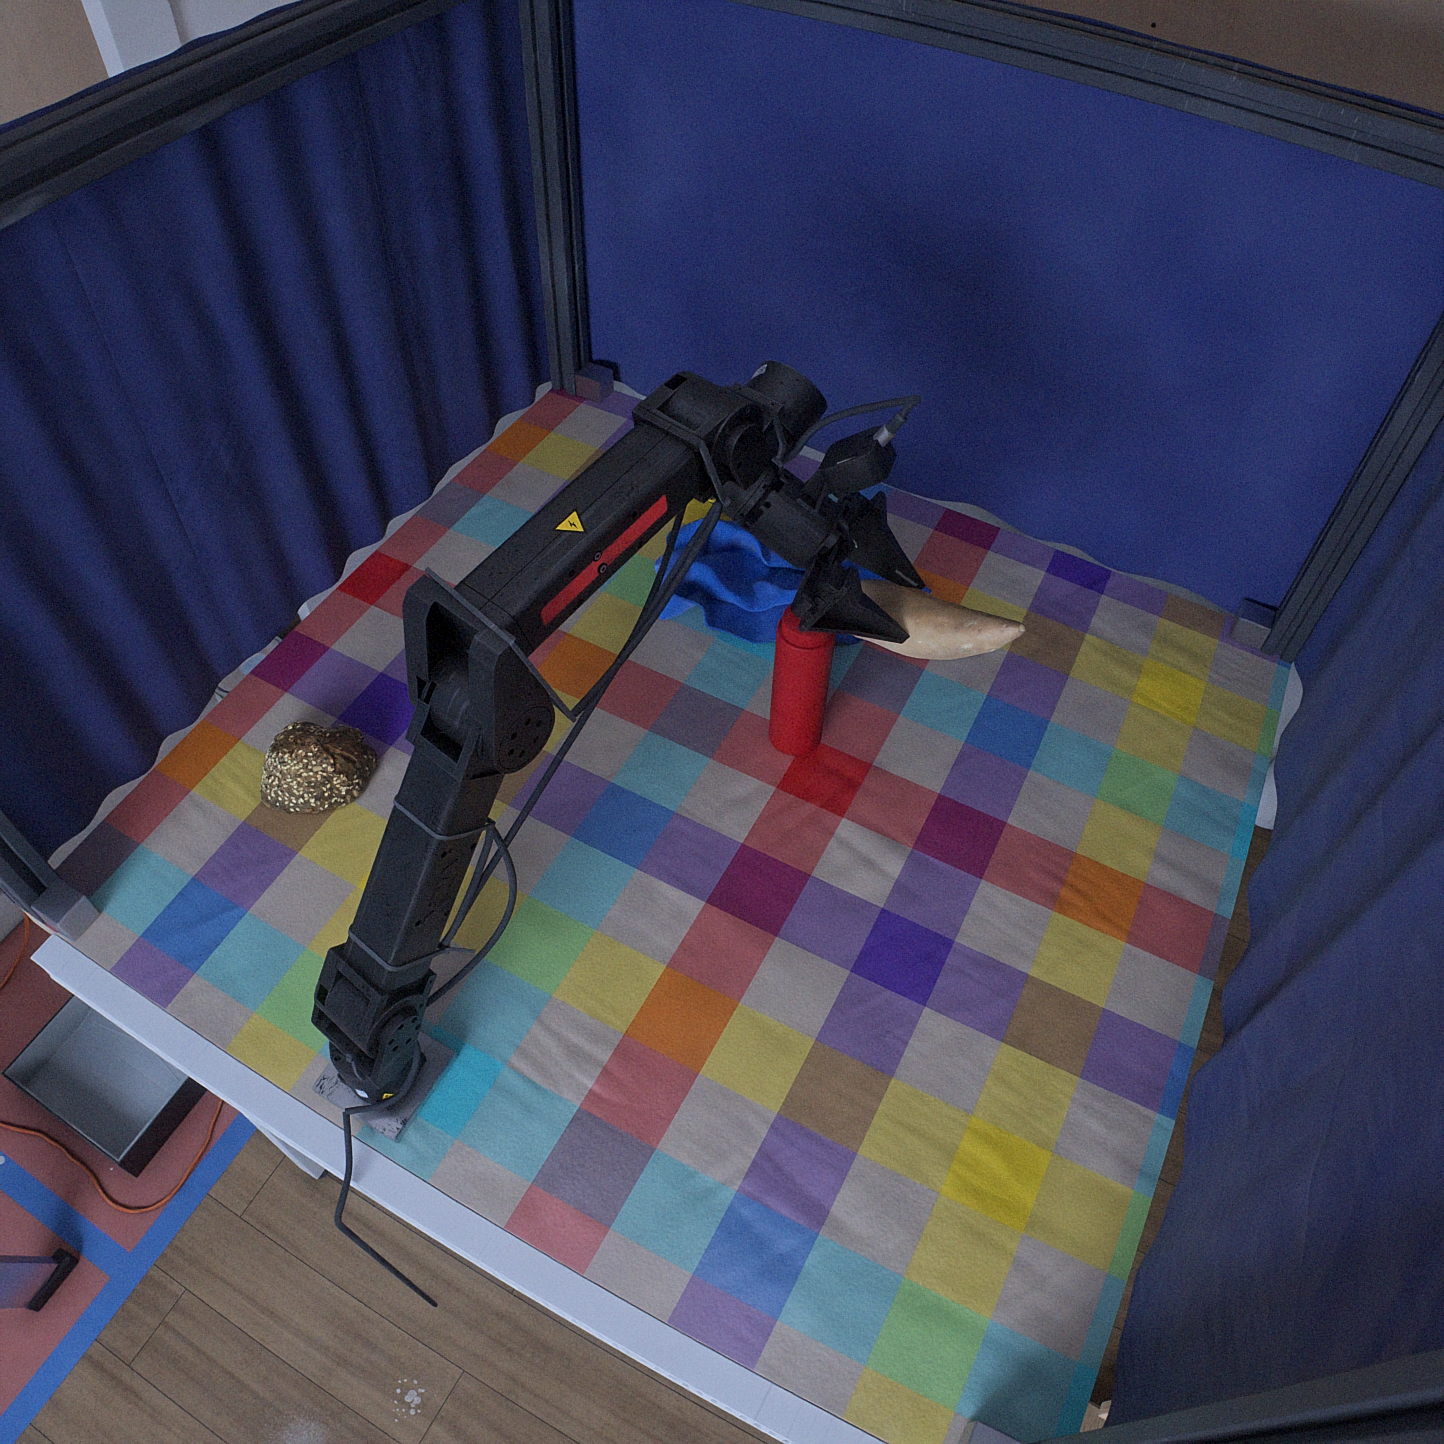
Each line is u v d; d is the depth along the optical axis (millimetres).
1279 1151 657
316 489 1151
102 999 912
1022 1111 895
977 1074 914
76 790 991
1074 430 1208
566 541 687
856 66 1032
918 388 1265
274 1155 1690
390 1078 811
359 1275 1585
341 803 1039
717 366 1394
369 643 1183
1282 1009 761
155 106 733
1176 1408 628
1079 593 1284
